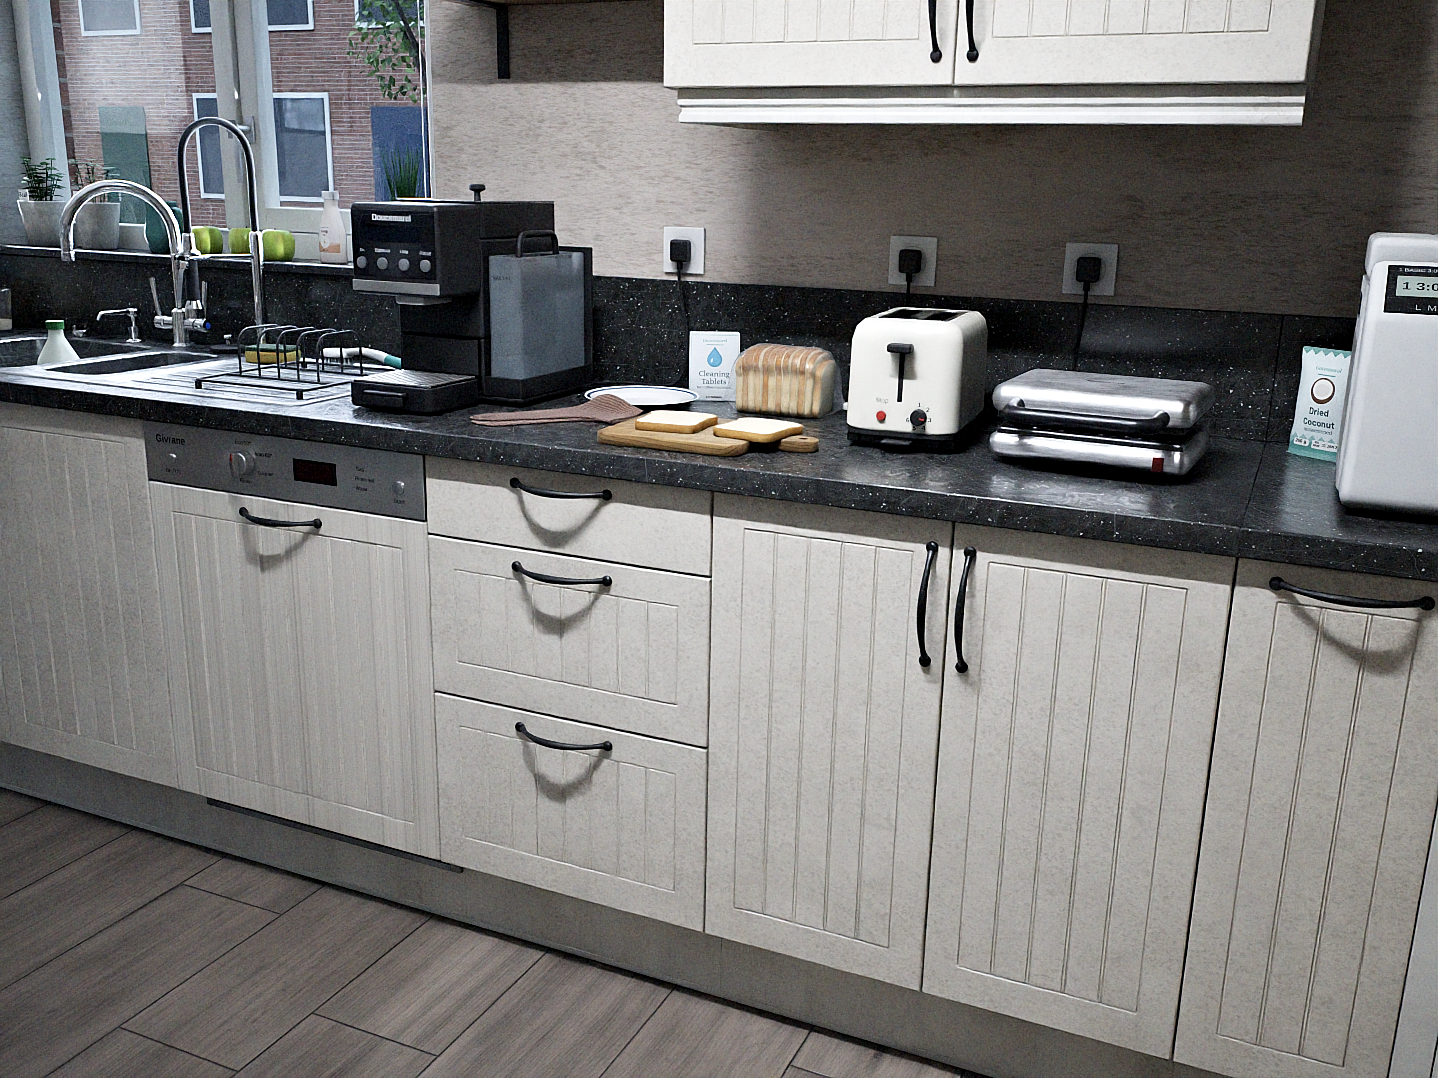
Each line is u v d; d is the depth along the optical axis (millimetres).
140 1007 2091
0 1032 2025
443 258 2098
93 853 2554
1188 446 1801
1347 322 1996
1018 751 1756
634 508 1916
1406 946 1606
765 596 1860
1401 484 1575
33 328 3154
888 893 1891
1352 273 1991
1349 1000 1651
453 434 1998
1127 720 1685
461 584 2082
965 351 1909
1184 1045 1757
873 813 1870
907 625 1781
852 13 1841
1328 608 1554
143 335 3037
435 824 2226
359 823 2300
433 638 2132
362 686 2221
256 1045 2006
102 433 2337
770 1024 2082
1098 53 1721
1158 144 2061
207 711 2394
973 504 1681
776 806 1935
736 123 1983
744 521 1846
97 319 2837
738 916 2010
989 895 1825
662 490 1889
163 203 2787
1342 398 1917
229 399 2248
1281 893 1656
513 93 2510
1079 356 2172
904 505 1720
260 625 2287
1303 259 2014
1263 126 1995
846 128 2260
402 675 2178
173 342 2932
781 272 2370
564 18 2430
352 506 2137
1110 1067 1888
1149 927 1738
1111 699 1687
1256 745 1625
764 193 2348
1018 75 1769
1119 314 2131
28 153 3231
